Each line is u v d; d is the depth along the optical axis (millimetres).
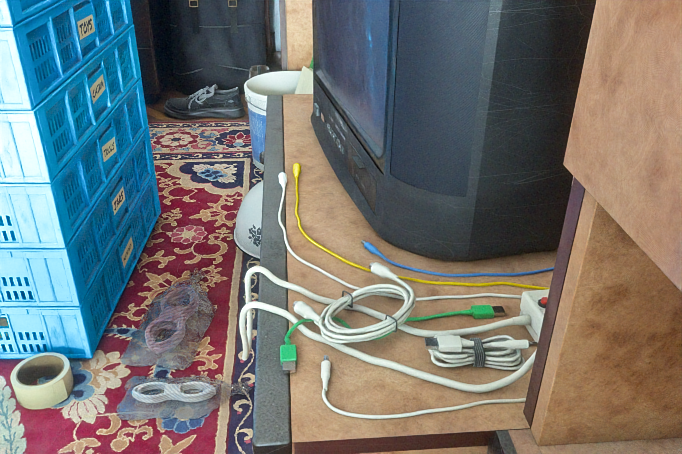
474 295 704
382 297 704
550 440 526
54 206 1084
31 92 996
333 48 941
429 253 756
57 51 1093
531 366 578
